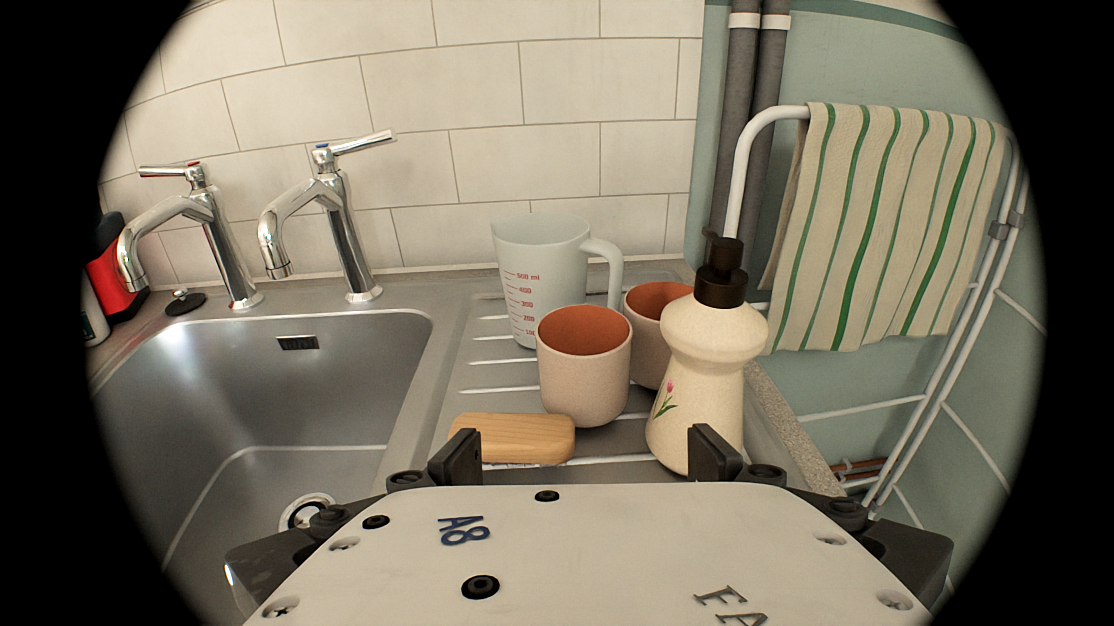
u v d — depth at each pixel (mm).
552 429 309
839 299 586
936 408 738
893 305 588
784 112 447
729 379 265
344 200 490
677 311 265
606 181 584
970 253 568
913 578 69
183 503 510
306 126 524
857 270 558
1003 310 642
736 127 521
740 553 59
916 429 870
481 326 502
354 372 573
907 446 897
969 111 547
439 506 82
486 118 534
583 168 573
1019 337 605
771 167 592
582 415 336
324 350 554
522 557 60
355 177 563
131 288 369
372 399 596
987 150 482
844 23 493
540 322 351
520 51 496
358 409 604
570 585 52
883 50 509
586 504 80
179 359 532
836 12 486
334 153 464
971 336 653
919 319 619
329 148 460
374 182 568
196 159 531
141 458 452
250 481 576
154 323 523
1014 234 550
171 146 517
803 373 798
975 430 705
